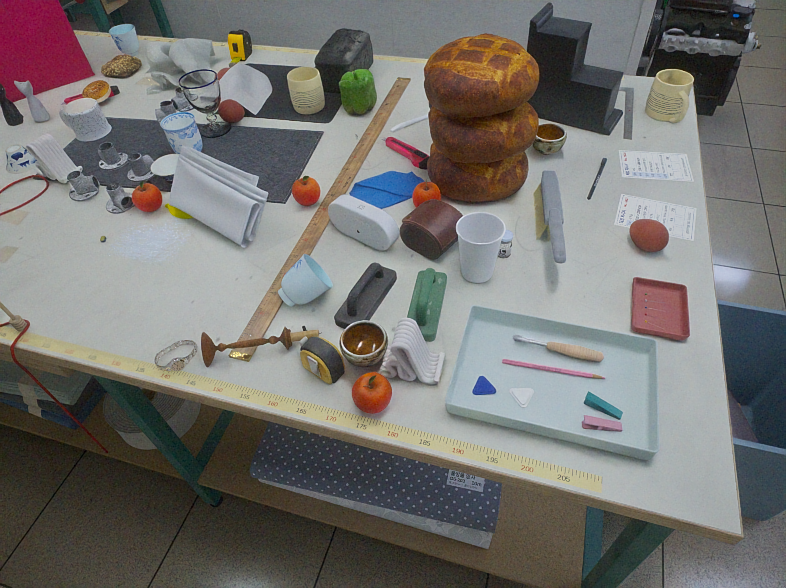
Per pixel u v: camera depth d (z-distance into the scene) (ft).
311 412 2.732
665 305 3.044
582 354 2.793
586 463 2.475
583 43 3.988
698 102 8.683
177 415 4.846
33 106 4.771
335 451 4.343
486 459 2.513
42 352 3.098
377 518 4.417
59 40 5.097
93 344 3.114
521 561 4.138
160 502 5.282
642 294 3.107
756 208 7.608
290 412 2.739
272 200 3.890
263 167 4.173
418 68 5.145
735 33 7.455
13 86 5.075
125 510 5.250
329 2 8.082
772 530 4.789
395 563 4.789
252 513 5.159
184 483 5.398
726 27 7.436
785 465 4.016
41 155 4.046
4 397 5.123
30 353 3.137
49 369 3.687
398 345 2.596
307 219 3.750
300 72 4.646
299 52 5.523
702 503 2.327
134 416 3.855
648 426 2.555
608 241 3.431
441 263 3.387
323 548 4.910
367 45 5.004
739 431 4.943
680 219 3.526
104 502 5.315
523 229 3.553
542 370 2.806
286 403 2.775
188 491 5.340
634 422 2.582
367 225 3.368
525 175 3.687
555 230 3.186
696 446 2.498
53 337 3.167
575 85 4.073
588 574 3.831
